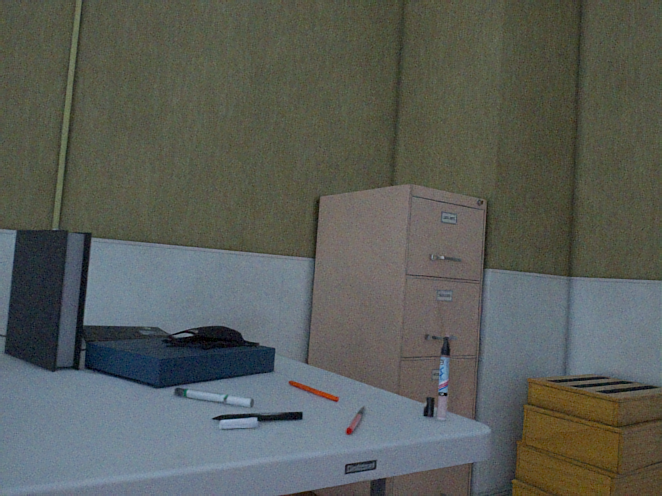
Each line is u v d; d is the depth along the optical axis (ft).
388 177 9.429
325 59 8.705
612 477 6.133
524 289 7.973
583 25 8.853
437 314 7.109
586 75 8.736
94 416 2.504
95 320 6.728
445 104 8.589
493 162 7.712
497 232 7.679
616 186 8.177
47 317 3.524
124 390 3.064
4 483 1.688
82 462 1.920
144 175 7.100
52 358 3.429
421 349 6.946
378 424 2.734
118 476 1.824
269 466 2.106
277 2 8.219
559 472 6.681
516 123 7.932
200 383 3.405
